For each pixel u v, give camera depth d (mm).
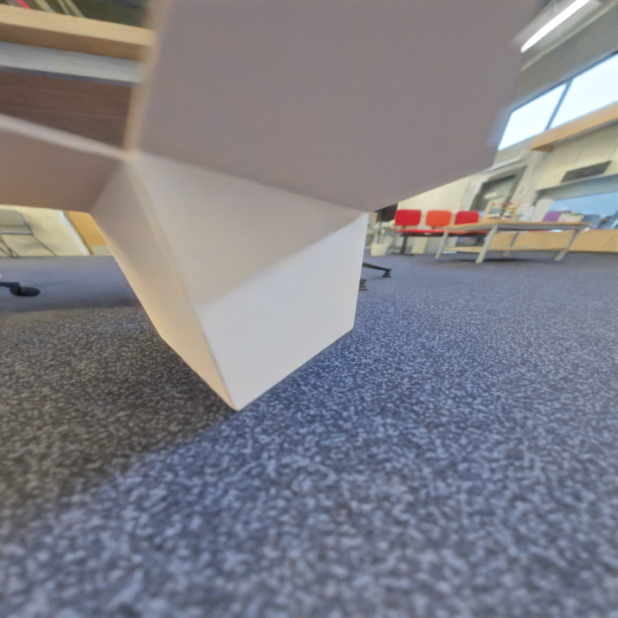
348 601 102
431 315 498
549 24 2067
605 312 513
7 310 550
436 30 60
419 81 78
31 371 287
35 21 315
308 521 131
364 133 106
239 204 139
